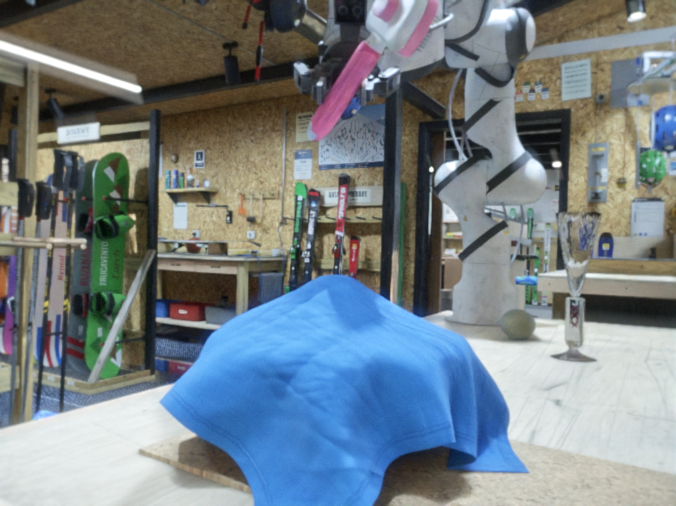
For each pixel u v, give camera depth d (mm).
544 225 10299
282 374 362
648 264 2176
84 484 381
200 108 6278
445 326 1226
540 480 399
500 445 457
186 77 5165
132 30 4078
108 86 5475
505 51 1109
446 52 1158
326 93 663
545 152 8020
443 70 4889
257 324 420
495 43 1103
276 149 5812
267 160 5870
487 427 463
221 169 6185
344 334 384
